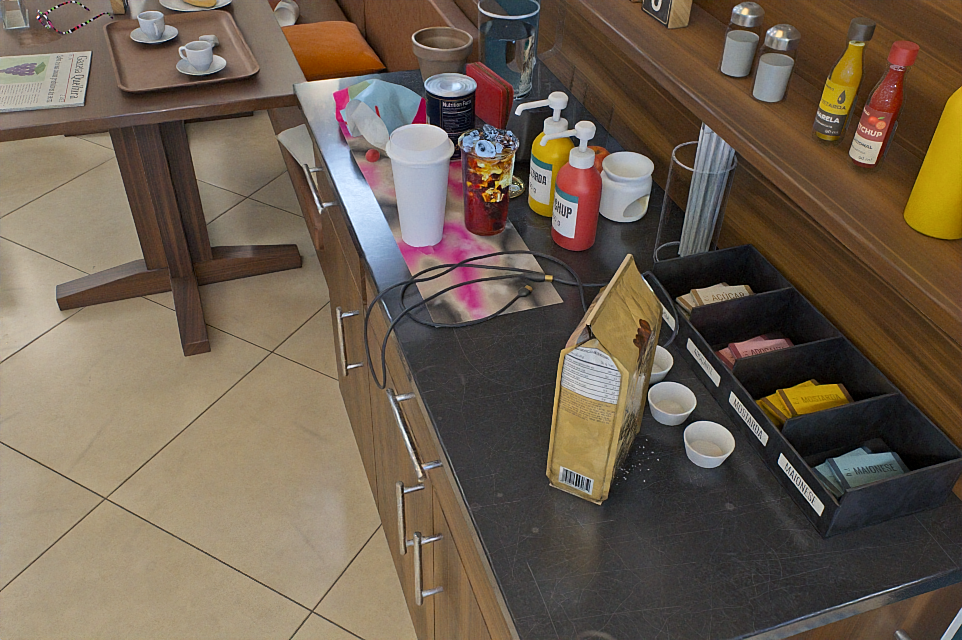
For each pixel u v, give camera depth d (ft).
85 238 9.452
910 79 2.964
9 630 5.937
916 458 3.155
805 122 3.171
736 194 4.047
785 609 2.760
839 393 3.323
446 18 6.851
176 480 6.940
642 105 4.727
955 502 3.107
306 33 9.201
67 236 9.472
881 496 2.904
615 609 2.742
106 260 9.158
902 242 2.590
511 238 4.297
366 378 5.531
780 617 2.738
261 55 7.253
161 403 7.585
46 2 7.988
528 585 2.800
